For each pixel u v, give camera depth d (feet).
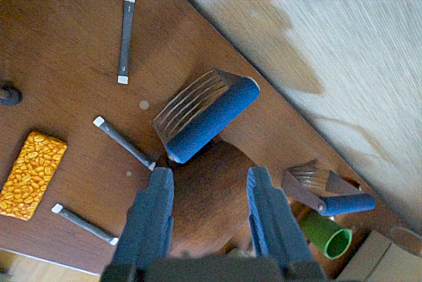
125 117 1.052
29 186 0.940
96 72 0.959
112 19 0.928
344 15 0.607
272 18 0.812
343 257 2.060
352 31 0.638
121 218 1.178
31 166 0.923
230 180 0.920
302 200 1.239
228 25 1.061
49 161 0.943
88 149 1.030
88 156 1.038
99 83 0.975
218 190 0.902
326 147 1.584
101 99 0.994
